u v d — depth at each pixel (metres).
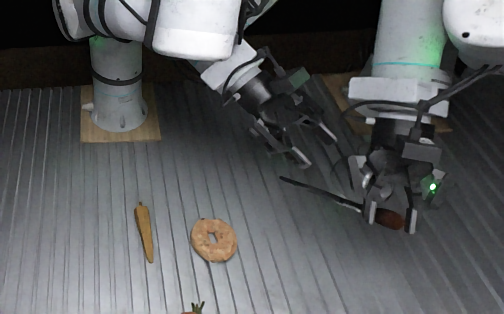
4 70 2.657
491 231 0.828
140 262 0.882
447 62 0.611
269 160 1.023
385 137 0.661
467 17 0.519
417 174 0.646
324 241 0.858
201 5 0.498
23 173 1.084
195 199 0.970
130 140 1.101
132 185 1.014
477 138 0.973
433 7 0.638
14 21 2.656
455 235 0.836
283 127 0.722
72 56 2.661
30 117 1.222
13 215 1.008
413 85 0.615
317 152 1.006
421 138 0.615
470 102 1.051
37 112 1.233
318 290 0.807
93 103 1.156
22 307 0.850
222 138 1.076
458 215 0.866
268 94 0.732
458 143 0.975
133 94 1.063
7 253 0.937
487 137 0.973
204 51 0.505
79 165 1.077
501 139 0.973
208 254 0.850
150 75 2.438
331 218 0.890
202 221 0.900
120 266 0.881
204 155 1.046
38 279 0.886
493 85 1.072
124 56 0.967
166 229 0.924
